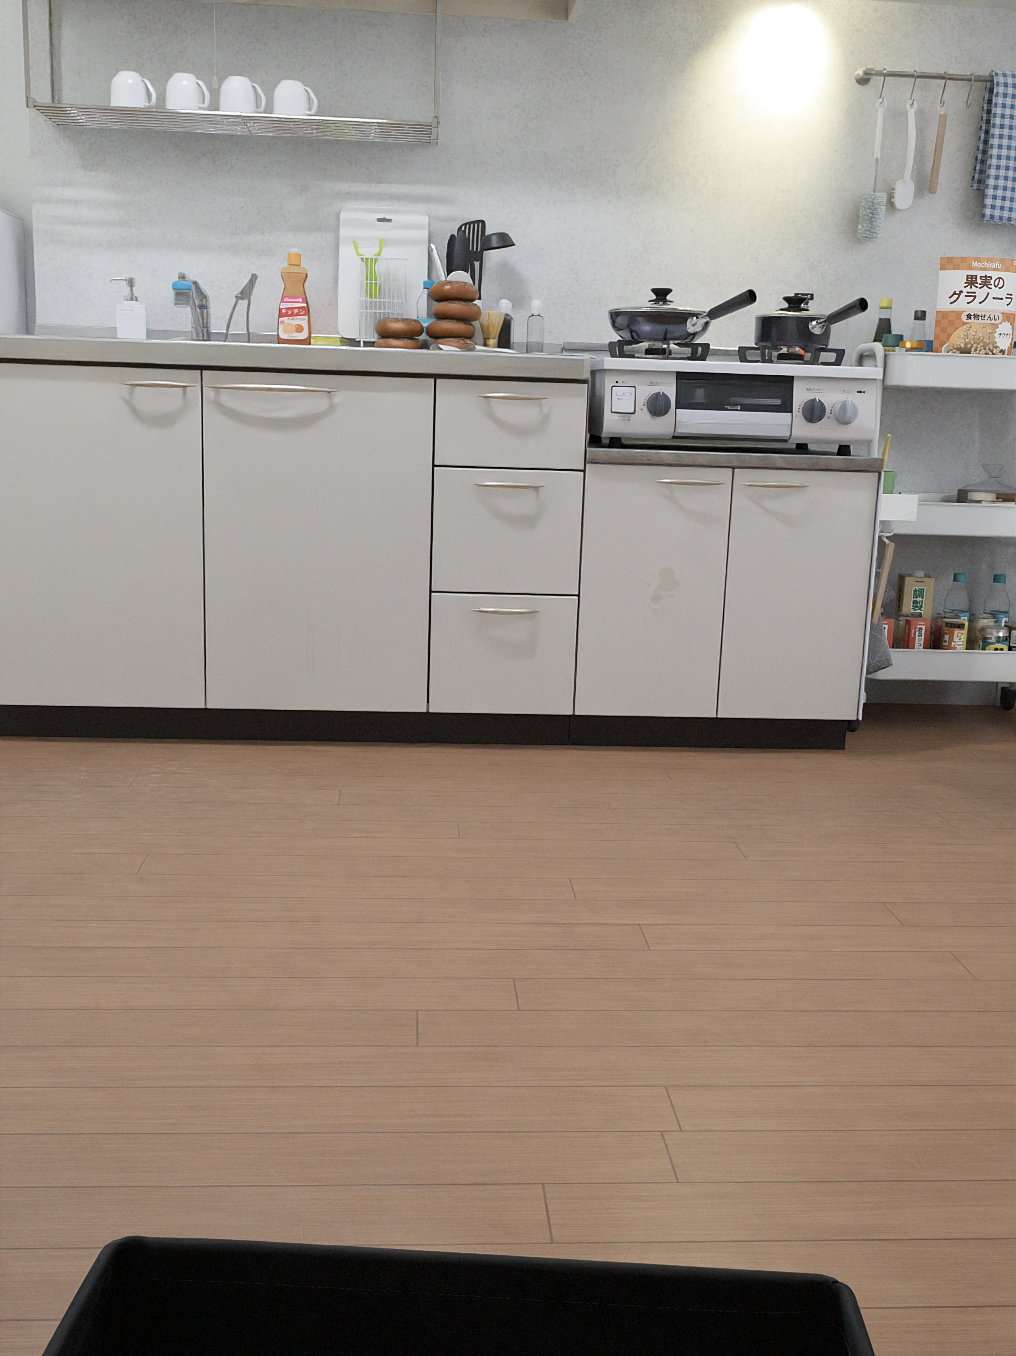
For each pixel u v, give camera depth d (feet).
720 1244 3.893
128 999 5.305
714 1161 4.317
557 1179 4.187
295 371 8.610
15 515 8.620
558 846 7.286
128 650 8.849
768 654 9.143
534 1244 3.863
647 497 8.865
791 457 8.824
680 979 5.666
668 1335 1.839
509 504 8.815
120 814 7.565
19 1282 3.623
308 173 9.956
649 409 8.749
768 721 9.466
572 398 8.699
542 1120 4.525
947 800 8.401
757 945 6.050
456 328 9.455
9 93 10.069
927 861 7.254
